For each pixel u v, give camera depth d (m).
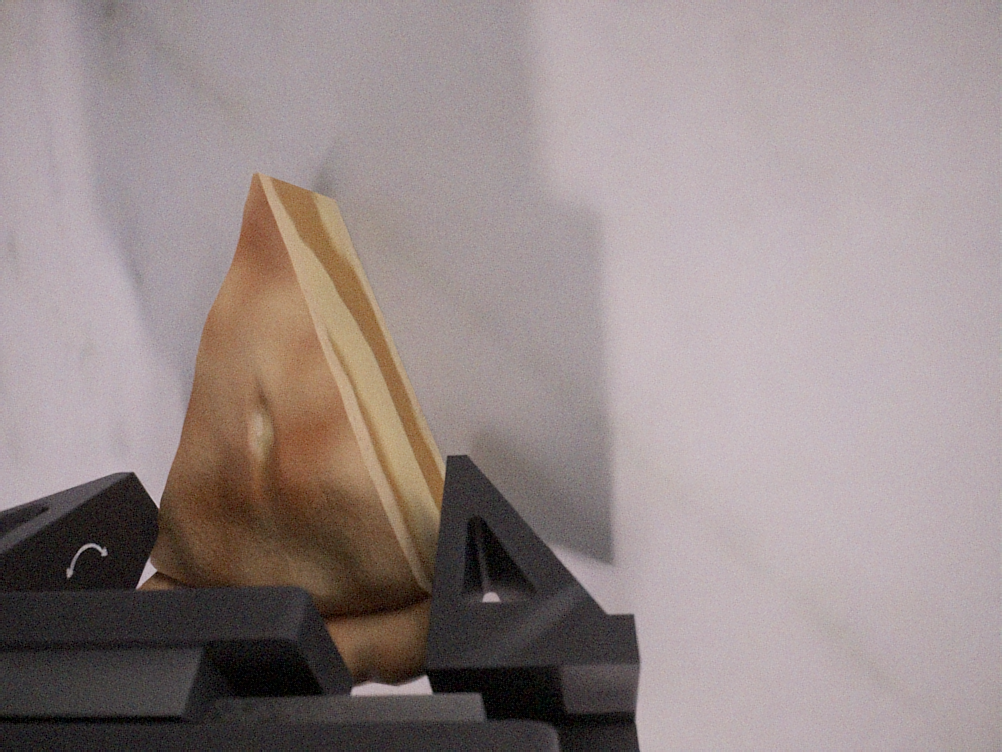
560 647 0.102
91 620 0.085
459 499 0.127
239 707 0.083
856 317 0.133
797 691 0.141
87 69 0.188
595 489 0.152
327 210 0.161
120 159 0.187
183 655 0.083
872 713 0.137
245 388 0.139
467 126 0.155
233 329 0.140
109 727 0.074
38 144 0.196
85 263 0.193
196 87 0.177
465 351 0.159
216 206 0.178
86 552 0.126
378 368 0.152
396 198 0.162
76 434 0.198
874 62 0.129
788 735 0.143
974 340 0.127
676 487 0.146
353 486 0.131
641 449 0.148
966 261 0.127
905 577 0.134
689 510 0.146
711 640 0.146
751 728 0.145
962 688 0.132
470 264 0.157
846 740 0.139
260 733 0.072
